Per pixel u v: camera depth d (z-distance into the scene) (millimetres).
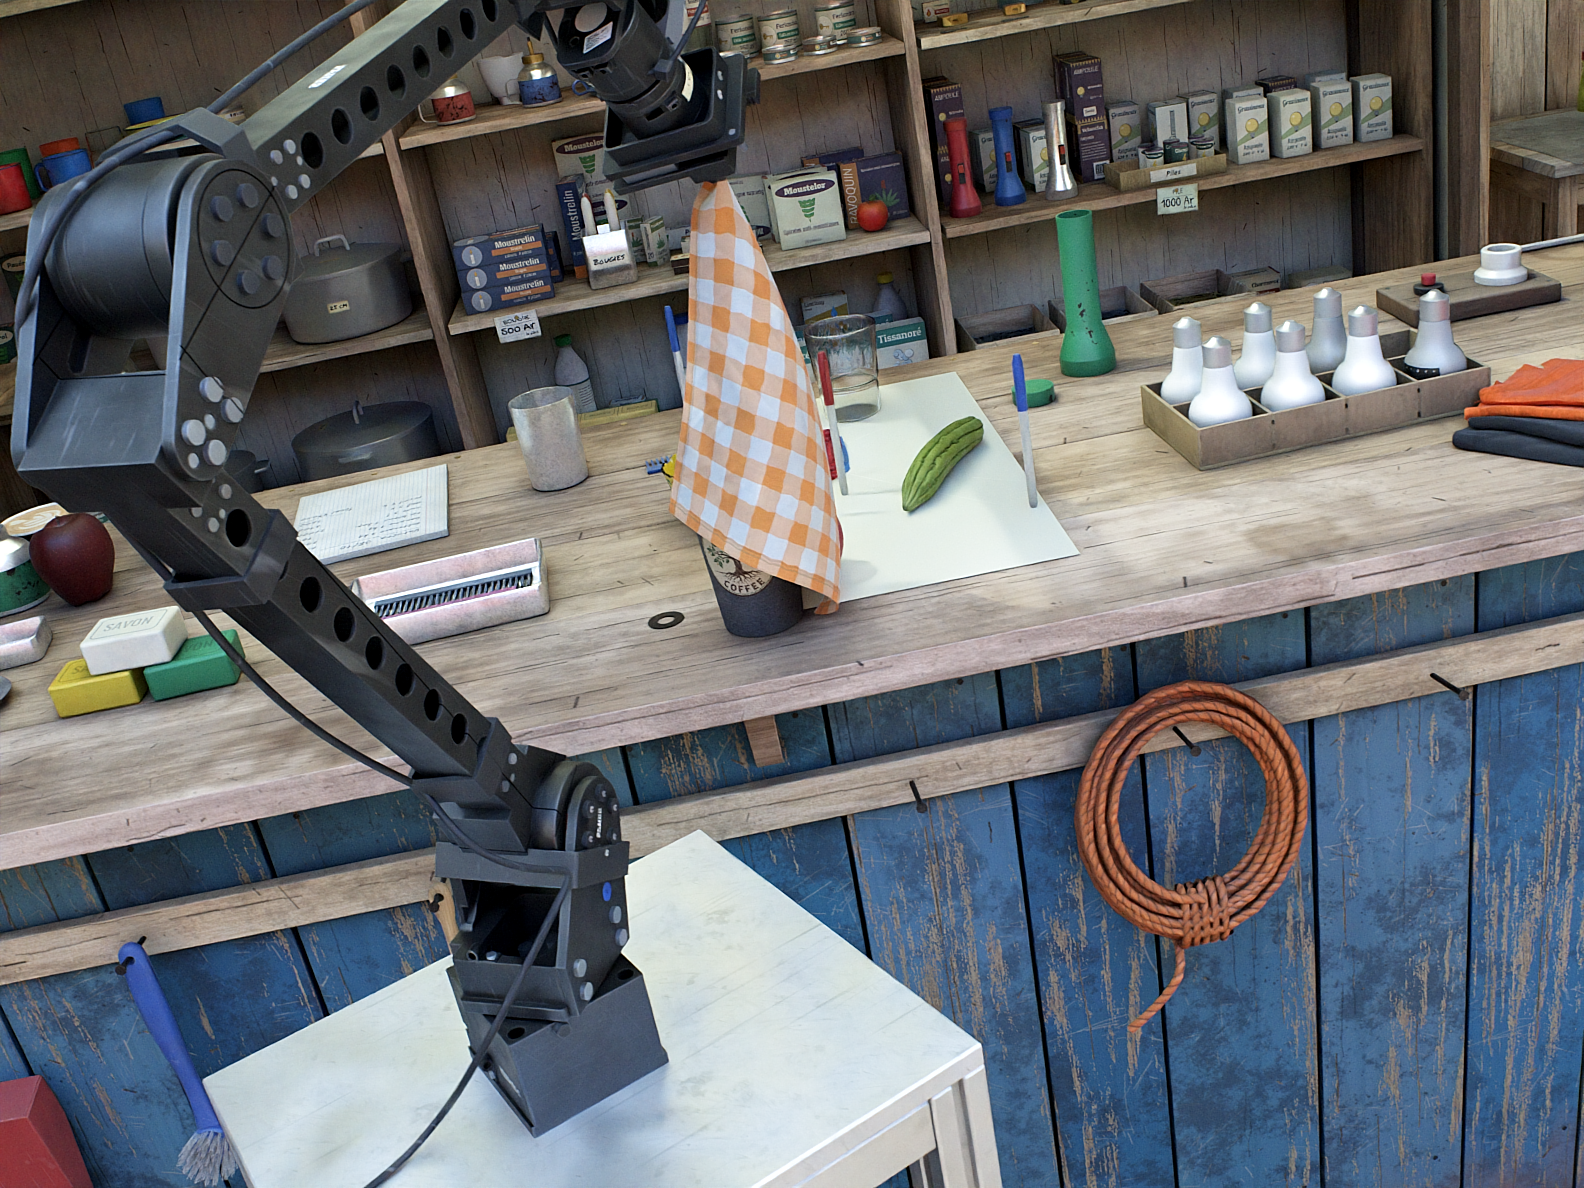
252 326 628
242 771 1237
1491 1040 1625
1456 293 1722
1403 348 1594
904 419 1715
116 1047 1447
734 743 1383
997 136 3005
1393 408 1457
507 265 2960
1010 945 1506
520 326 2955
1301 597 1246
